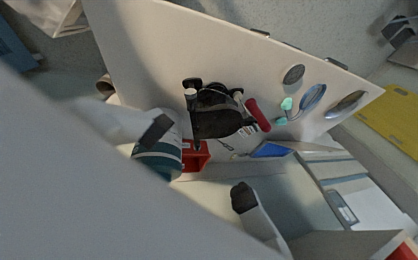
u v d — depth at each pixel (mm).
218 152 516
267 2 738
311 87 274
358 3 771
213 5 723
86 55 835
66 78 812
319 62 236
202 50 193
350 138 1381
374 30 927
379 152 1231
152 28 162
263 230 66
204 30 172
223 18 782
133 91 235
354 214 2516
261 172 634
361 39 982
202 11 740
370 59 1156
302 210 555
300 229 490
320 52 1046
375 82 1285
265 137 466
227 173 579
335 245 311
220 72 228
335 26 884
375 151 1262
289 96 303
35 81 714
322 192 654
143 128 51
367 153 1226
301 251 328
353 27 899
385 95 1187
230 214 471
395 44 915
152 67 204
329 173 3351
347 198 2844
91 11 138
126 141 51
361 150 1276
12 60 608
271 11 778
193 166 498
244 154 543
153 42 175
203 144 399
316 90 298
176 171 201
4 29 556
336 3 766
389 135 1148
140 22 155
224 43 189
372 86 312
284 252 53
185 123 334
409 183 983
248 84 258
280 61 225
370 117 1301
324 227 519
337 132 1517
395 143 1104
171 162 191
